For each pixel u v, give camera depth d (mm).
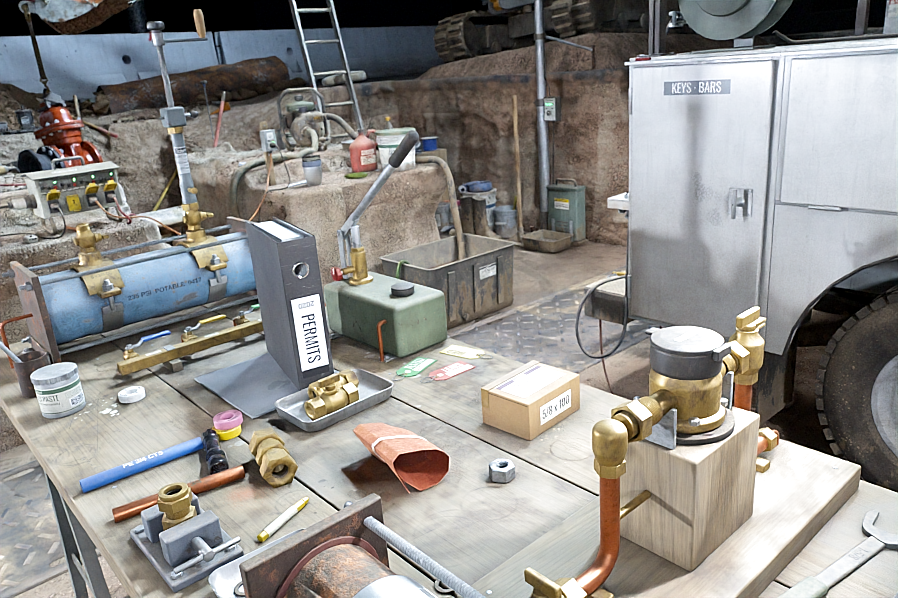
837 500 964
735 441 839
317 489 1125
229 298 2146
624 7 6168
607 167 5691
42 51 8370
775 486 977
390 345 1594
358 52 11870
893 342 2118
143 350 1779
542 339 3905
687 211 2473
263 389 1489
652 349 837
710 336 827
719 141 2317
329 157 4609
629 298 2790
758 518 915
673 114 2414
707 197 2402
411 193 4463
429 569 706
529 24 7195
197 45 9808
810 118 2089
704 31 2420
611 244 5701
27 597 2225
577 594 759
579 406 1309
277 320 1509
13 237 3361
